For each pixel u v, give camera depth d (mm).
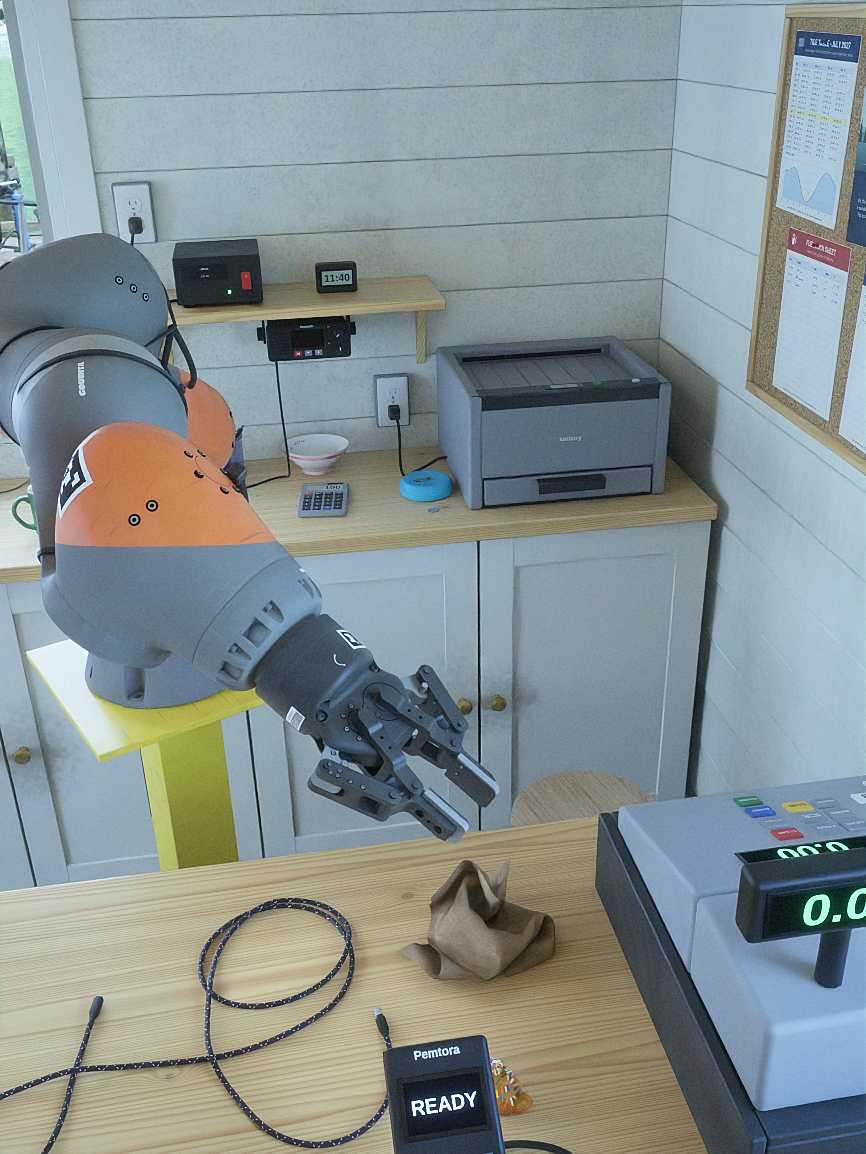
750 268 2143
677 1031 1030
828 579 1953
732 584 2368
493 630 2398
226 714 1565
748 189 2120
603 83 2387
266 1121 1023
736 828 1114
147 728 1528
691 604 2452
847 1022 862
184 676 1570
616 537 2348
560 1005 1134
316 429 2619
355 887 1293
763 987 888
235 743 2416
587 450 2306
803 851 1047
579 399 2256
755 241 2111
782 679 2172
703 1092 975
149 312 1090
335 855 1343
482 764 2549
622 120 2427
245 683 781
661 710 2576
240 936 1228
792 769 2165
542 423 2264
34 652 1717
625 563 2388
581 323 2612
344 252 2452
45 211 2370
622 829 1188
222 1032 1113
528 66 2348
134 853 2508
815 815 1124
